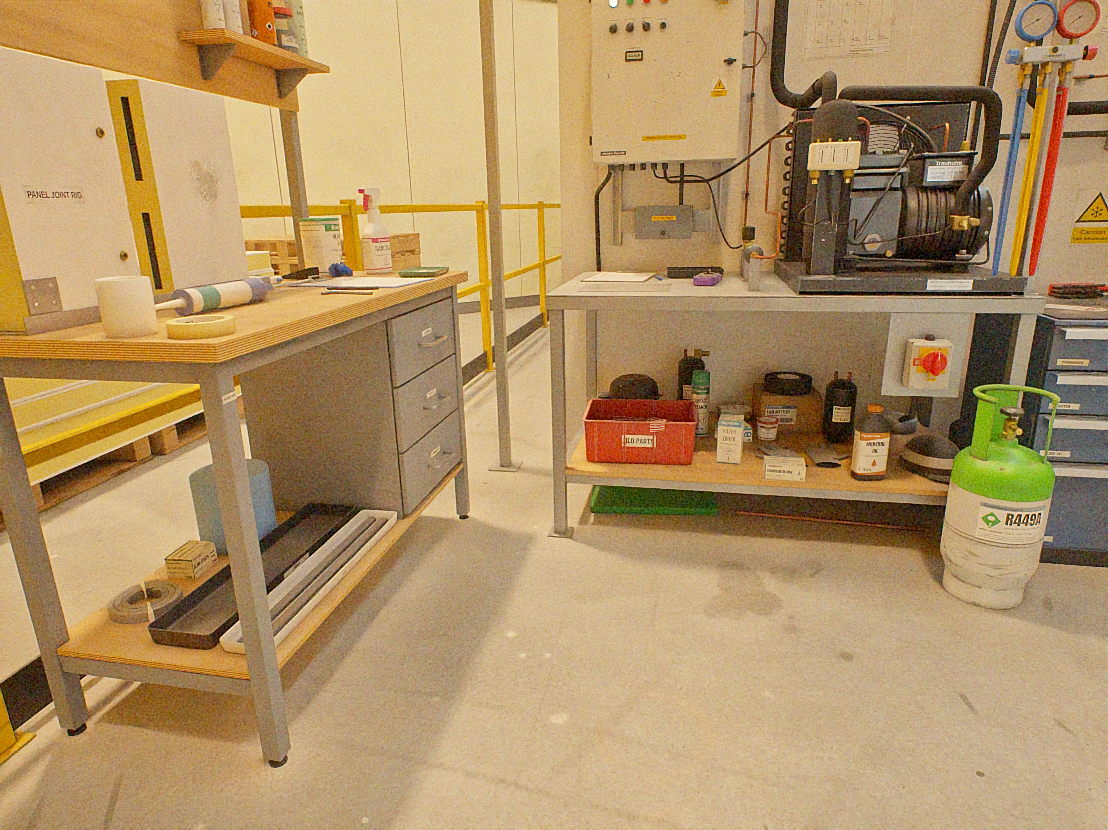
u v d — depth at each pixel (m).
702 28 2.276
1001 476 1.745
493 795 1.299
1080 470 1.917
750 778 1.325
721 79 2.306
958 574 1.884
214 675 1.341
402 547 2.259
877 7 2.381
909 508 2.464
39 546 1.362
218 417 1.162
